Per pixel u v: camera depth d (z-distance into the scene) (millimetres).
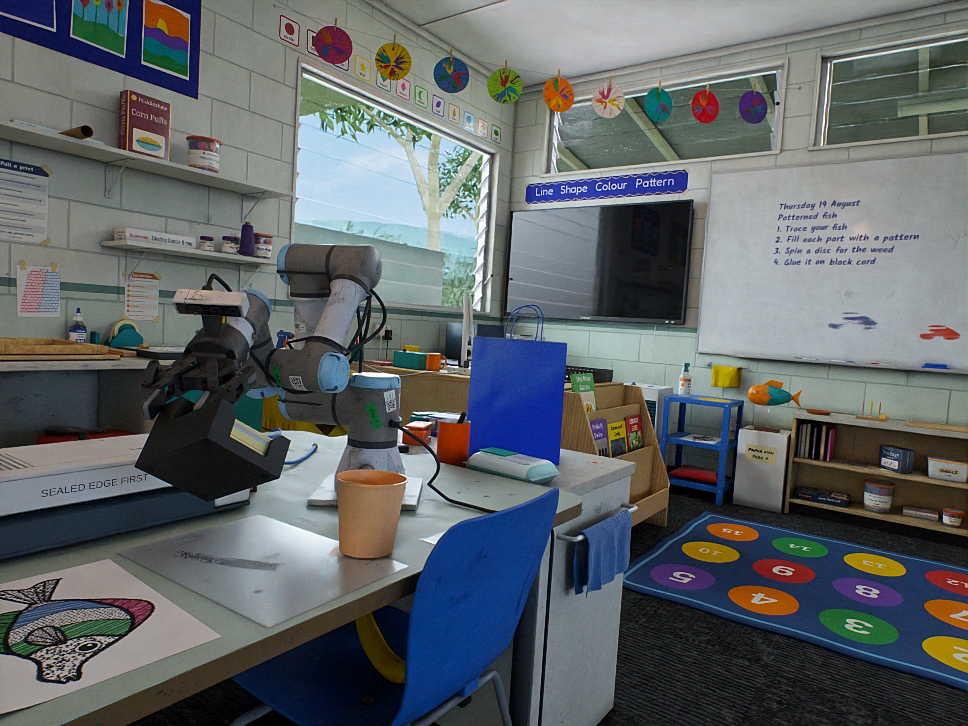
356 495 814
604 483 1506
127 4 2670
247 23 3124
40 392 2524
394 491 829
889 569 2847
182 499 918
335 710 918
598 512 1495
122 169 2595
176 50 2849
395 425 1094
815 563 2865
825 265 3787
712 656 1979
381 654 1022
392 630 1164
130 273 2770
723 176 4126
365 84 3776
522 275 4968
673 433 4146
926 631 2238
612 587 1605
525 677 1191
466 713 1401
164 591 699
